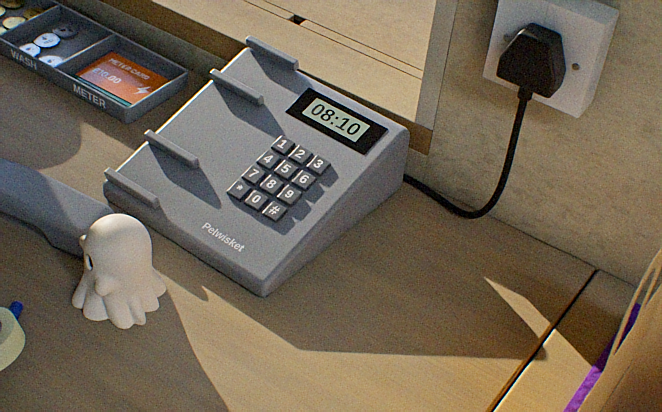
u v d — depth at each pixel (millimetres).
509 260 1001
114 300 890
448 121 1017
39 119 1089
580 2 867
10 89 1120
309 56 1106
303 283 955
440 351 912
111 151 1063
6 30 1186
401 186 1064
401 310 942
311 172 986
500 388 889
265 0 1177
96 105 1107
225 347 894
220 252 944
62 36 1188
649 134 907
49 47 1172
